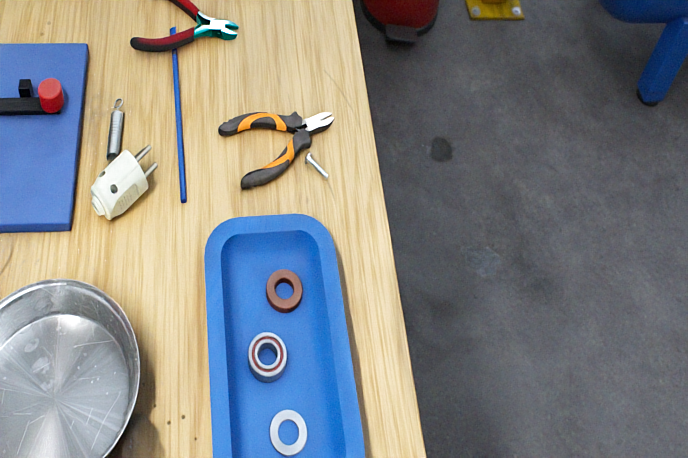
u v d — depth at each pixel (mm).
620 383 1696
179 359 649
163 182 746
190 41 838
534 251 1866
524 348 1725
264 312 674
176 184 746
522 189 1965
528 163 2013
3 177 721
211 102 805
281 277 685
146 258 699
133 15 866
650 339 1759
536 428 1626
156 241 710
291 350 656
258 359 639
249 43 855
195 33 840
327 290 666
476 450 1592
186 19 868
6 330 630
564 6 2355
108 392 617
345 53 857
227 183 751
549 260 1855
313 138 788
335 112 809
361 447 595
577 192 1973
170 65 829
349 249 720
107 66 822
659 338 1763
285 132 790
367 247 722
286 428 620
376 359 662
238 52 846
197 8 863
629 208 1957
